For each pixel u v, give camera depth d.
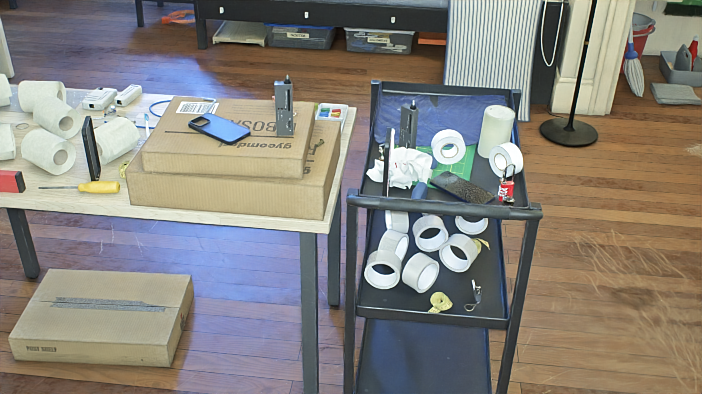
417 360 2.255
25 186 1.855
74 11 5.022
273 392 2.281
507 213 1.601
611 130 3.729
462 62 3.707
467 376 2.204
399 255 2.103
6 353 2.399
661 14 4.408
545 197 3.211
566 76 3.788
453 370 2.223
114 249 2.861
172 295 2.495
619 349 2.457
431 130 2.035
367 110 3.870
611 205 3.167
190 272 2.753
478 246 2.128
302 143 1.762
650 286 2.727
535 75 3.876
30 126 2.131
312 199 1.736
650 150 3.566
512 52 3.661
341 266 2.796
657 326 2.552
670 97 4.005
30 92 2.138
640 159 3.494
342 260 2.826
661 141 3.642
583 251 2.896
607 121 3.809
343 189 3.238
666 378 2.354
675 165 3.453
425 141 1.983
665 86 4.107
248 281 2.716
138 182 1.768
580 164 3.447
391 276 2.021
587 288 2.713
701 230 3.025
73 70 4.227
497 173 1.852
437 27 4.265
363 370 2.218
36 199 1.822
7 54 4.050
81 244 2.884
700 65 4.243
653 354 2.441
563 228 3.022
